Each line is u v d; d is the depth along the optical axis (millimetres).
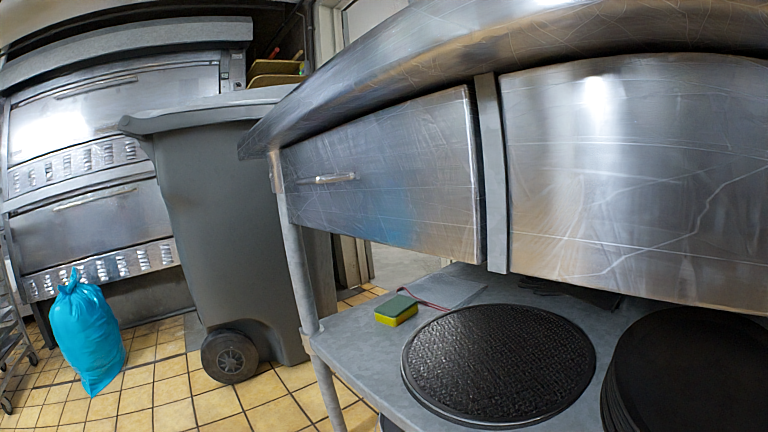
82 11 616
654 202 99
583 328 478
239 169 879
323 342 578
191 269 851
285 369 1090
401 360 477
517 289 715
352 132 288
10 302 544
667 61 73
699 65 59
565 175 138
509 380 378
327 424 784
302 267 582
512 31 103
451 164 200
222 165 841
